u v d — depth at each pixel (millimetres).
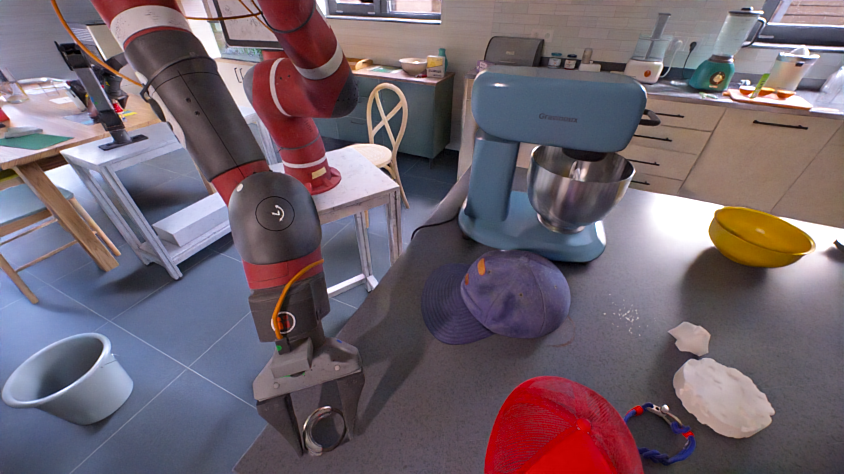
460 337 522
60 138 1619
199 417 1272
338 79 693
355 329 542
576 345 523
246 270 344
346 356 384
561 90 539
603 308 586
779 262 623
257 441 407
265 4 513
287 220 337
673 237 759
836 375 488
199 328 1603
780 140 1750
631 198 901
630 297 608
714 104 1761
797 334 546
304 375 372
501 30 2509
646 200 893
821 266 685
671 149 1984
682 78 2194
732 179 1940
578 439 304
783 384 476
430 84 2532
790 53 1795
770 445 411
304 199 359
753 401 420
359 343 521
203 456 1167
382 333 537
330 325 1628
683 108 1846
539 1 2310
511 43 2332
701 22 2031
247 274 345
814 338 541
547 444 304
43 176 1565
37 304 1708
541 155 735
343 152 1261
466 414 436
